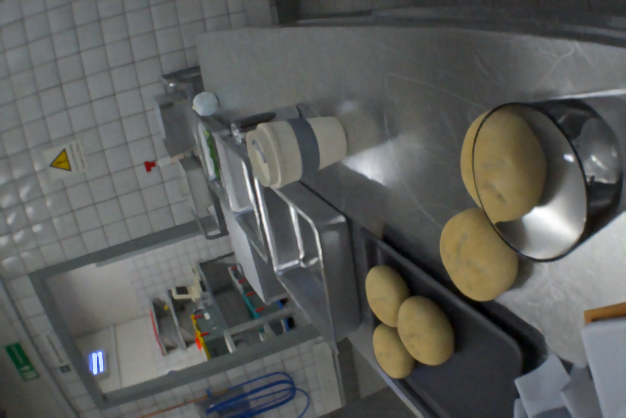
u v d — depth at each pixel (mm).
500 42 345
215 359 3525
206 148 1653
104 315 6312
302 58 727
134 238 2891
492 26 378
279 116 796
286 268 1060
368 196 661
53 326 2800
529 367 424
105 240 2811
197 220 2736
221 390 3538
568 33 304
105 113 2580
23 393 2825
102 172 2679
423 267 574
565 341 367
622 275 293
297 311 4116
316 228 702
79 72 2435
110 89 2550
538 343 403
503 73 354
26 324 2715
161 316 6513
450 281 525
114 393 3222
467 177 366
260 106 1025
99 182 2689
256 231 1261
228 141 1230
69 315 6075
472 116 408
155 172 2824
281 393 3795
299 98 792
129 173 2755
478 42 368
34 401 2880
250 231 1271
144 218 2881
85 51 2411
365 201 675
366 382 3915
